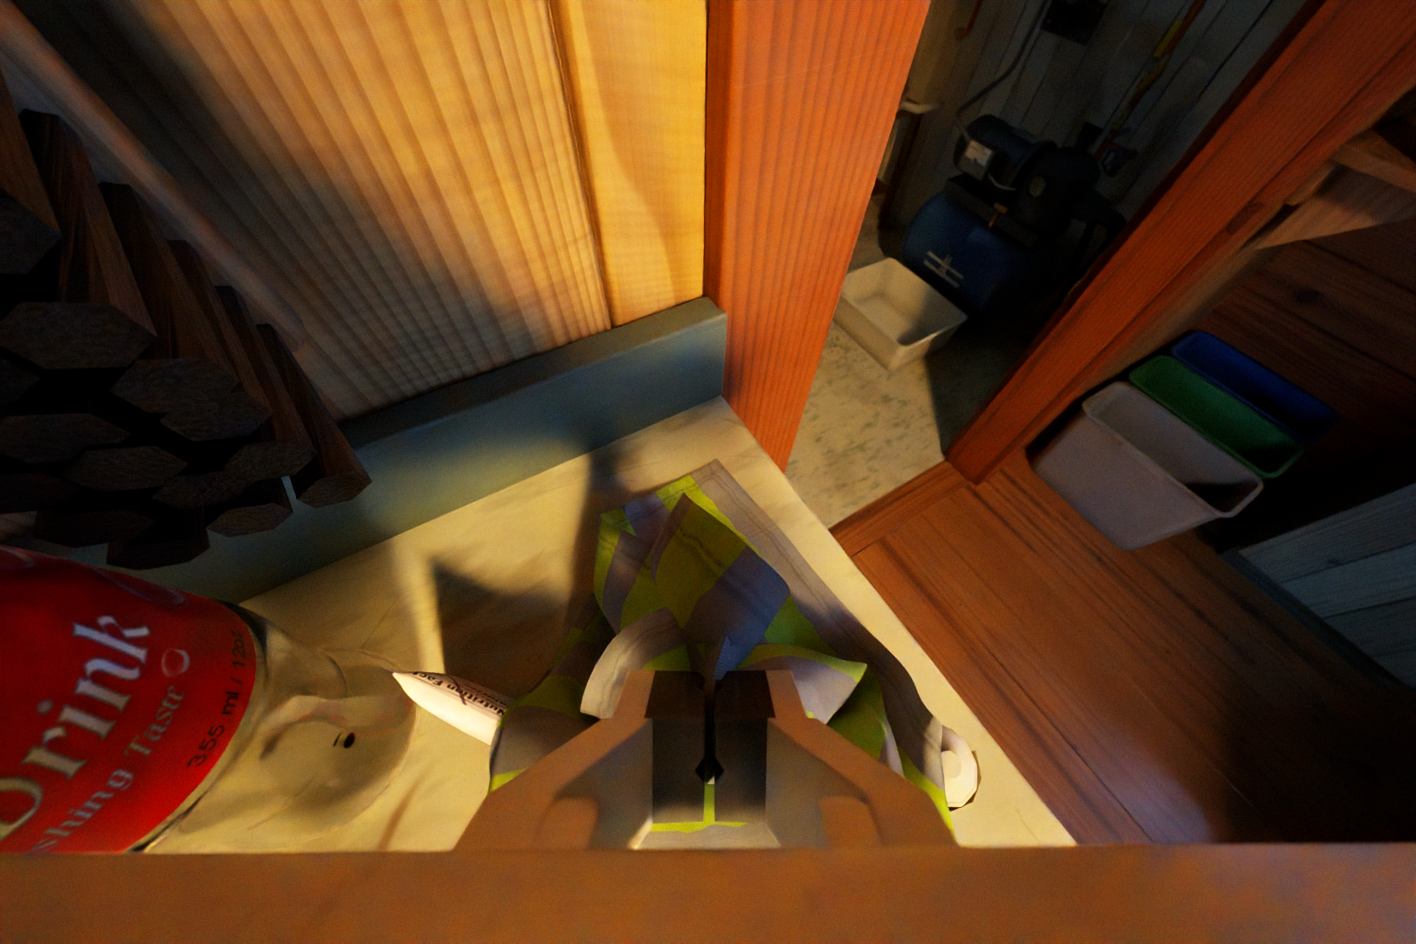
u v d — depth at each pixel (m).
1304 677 1.088
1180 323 1.198
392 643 0.193
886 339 1.483
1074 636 1.112
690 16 0.145
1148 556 1.237
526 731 0.137
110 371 0.072
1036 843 0.168
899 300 1.724
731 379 0.274
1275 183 0.637
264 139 0.117
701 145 0.178
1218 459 1.101
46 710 0.073
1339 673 1.097
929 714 0.152
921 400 1.496
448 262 0.161
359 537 0.205
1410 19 0.507
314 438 0.110
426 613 0.200
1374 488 0.967
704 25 0.149
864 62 0.168
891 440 1.403
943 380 1.550
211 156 0.114
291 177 0.125
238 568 0.184
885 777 0.057
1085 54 1.317
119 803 0.085
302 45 0.109
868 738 0.145
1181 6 1.132
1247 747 1.002
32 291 0.061
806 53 0.155
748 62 0.147
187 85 0.105
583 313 0.206
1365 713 1.051
